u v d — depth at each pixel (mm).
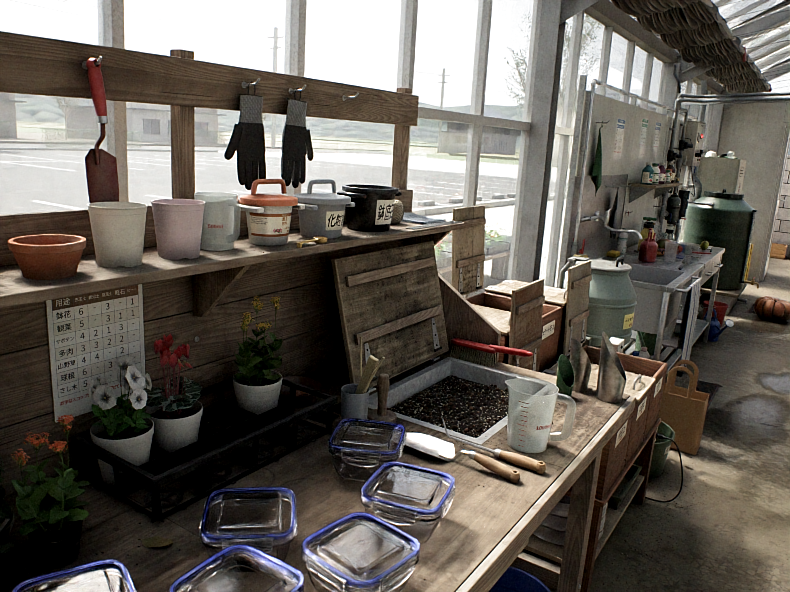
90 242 1268
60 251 1045
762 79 6647
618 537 2582
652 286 3578
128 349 1376
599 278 3022
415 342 1995
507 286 2899
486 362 2098
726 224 6324
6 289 984
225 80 1475
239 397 1553
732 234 6338
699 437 3354
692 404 3300
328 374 1946
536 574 2107
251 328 1681
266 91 1585
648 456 2782
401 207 1983
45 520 970
